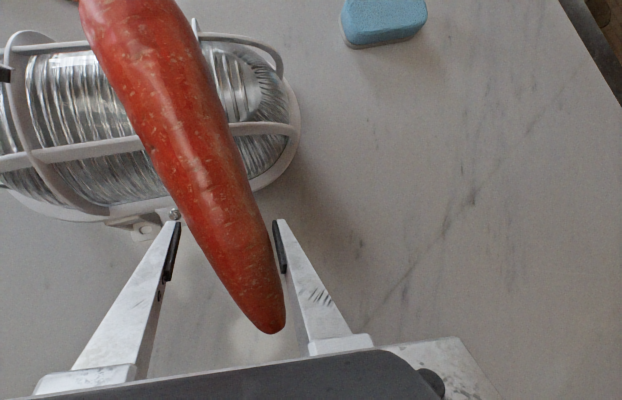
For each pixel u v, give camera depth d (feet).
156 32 0.363
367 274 1.199
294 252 0.417
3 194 0.976
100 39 0.361
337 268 1.177
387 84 1.259
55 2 1.035
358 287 1.189
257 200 1.131
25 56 0.623
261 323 0.431
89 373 0.234
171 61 0.367
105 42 0.360
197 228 0.401
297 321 0.343
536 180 1.377
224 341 1.083
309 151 1.179
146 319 0.291
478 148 1.327
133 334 0.275
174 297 1.058
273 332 0.441
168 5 0.383
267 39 1.170
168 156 0.380
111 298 1.020
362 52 1.245
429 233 1.260
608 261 1.432
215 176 0.387
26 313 0.971
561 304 1.368
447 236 1.276
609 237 1.441
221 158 0.393
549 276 1.364
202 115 0.385
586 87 1.461
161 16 0.371
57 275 0.994
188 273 1.071
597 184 1.443
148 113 0.371
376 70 1.252
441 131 1.296
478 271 1.295
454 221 1.286
